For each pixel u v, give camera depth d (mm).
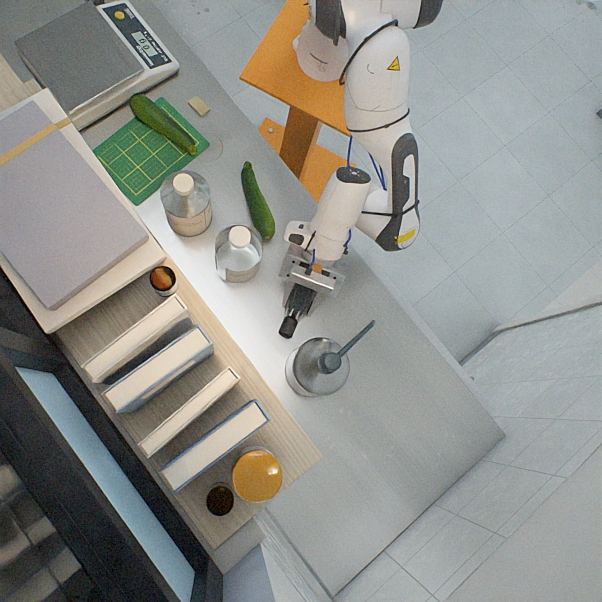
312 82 1373
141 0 1310
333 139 2247
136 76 1208
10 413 506
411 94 2338
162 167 1221
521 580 734
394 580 966
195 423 785
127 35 1234
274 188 1245
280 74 1368
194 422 785
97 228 722
